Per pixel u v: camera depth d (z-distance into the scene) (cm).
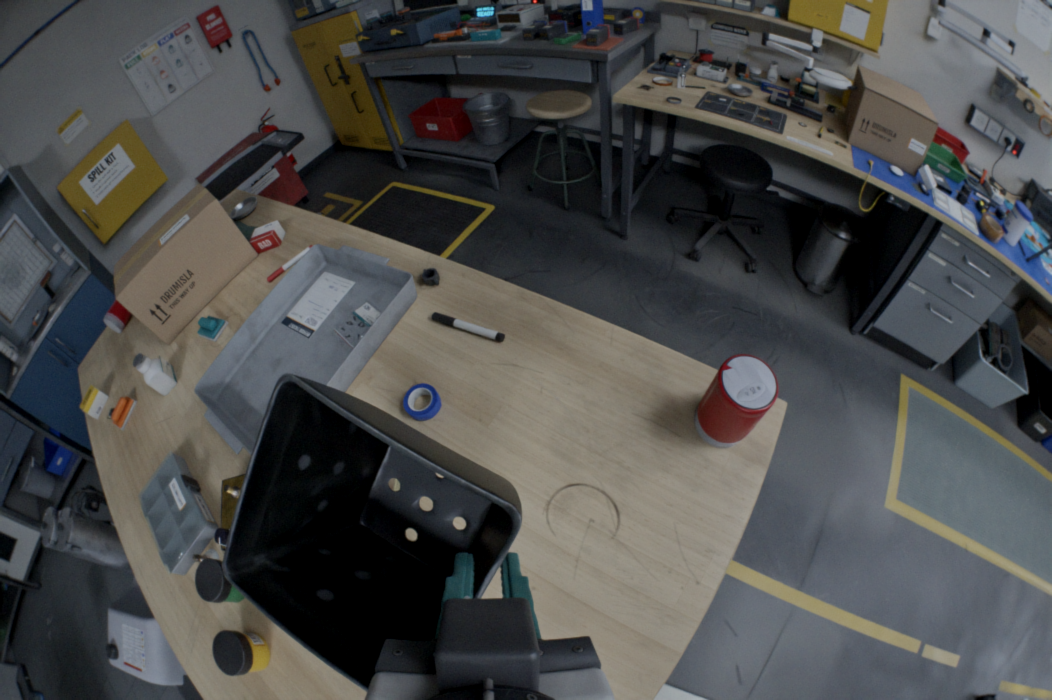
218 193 156.9
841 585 92.4
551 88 217.1
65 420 142.8
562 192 218.5
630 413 53.2
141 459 62.6
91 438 69.1
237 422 62.8
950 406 110.1
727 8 108.0
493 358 61.7
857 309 146.3
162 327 76.3
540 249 195.3
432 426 57.1
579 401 55.5
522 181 230.5
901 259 101.1
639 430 51.7
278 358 69.2
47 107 98.8
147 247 71.6
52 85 94.2
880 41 76.6
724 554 40.9
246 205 107.8
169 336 78.8
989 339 101.3
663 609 39.0
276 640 42.0
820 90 123.8
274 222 89.4
